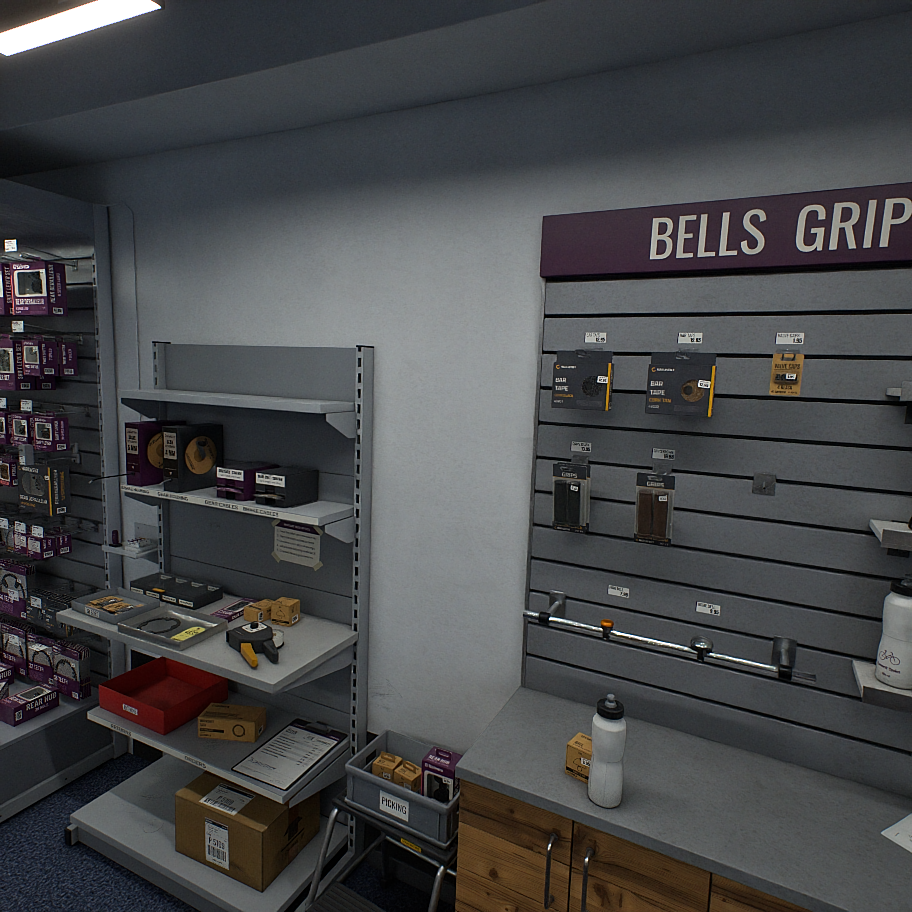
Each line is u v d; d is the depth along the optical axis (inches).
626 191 63.71
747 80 57.96
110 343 101.44
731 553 61.94
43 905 81.00
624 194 63.83
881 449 55.30
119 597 91.23
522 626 74.12
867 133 54.34
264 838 76.24
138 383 100.37
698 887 49.95
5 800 94.54
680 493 63.05
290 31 63.91
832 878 47.27
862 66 54.06
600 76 63.75
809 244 55.02
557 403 63.14
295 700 90.49
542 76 64.85
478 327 72.71
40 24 53.01
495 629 75.82
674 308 61.51
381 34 59.26
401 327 77.46
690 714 64.91
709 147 59.90
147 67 73.52
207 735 84.09
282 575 89.17
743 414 59.68
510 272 70.23
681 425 62.33
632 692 67.47
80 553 108.03
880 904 45.21
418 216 74.79
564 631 70.60
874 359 55.02
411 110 73.77
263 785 75.21
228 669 71.24
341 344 81.88
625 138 63.25
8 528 107.58
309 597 87.27
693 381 57.19
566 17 54.22
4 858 88.28
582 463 67.26
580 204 65.94
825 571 58.08
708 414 56.78
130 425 88.59
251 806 79.98
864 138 54.47
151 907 80.96
